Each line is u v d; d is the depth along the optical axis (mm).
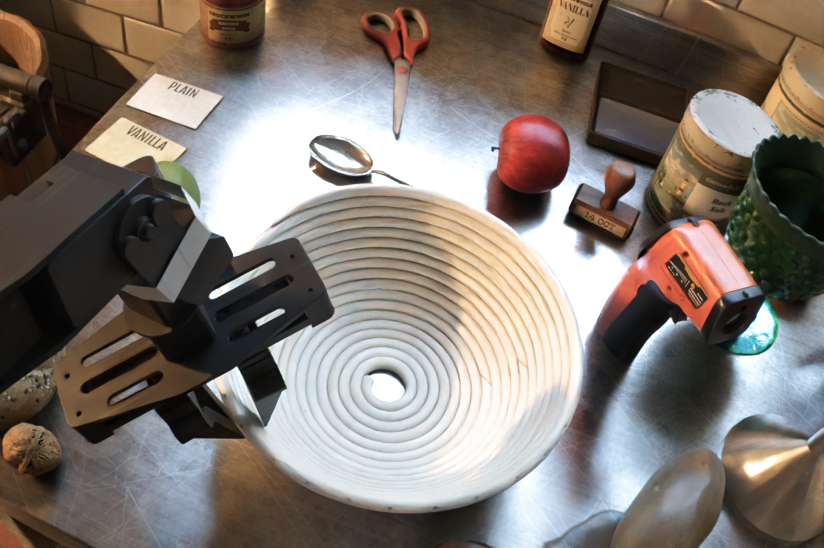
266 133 720
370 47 825
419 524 512
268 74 774
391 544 500
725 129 642
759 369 632
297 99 756
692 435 583
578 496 540
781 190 610
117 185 291
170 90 737
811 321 675
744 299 474
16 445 465
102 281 289
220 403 465
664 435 580
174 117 714
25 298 288
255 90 756
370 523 507
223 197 664
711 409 601
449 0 906
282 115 739
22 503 475
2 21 1002
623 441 572
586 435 571
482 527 516
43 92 857
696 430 587
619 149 770
